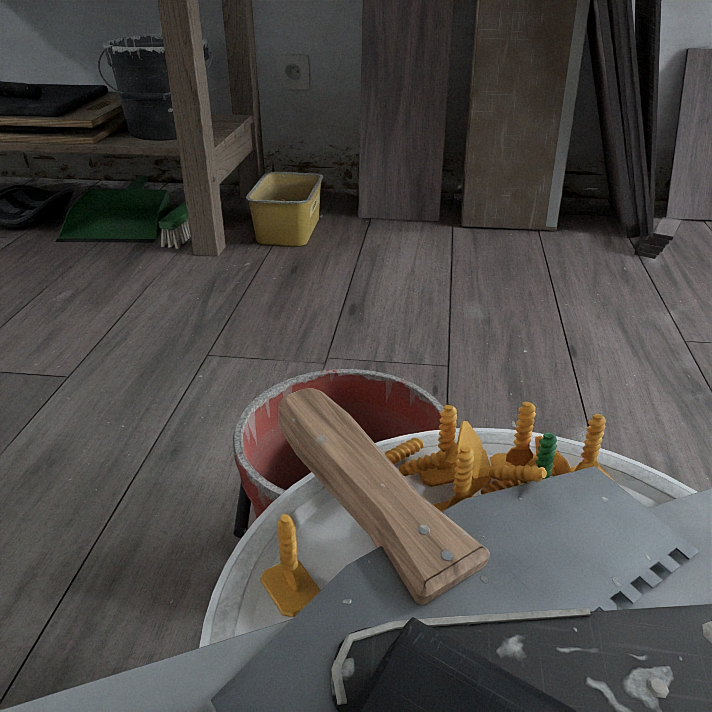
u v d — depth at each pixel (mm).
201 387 1069
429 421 720
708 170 1633
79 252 1523
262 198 1600
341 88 1749
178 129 1358
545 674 301
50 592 739
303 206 1483
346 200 1803
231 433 971
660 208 1735
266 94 1782
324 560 379
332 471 376
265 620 348
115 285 1380
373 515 355
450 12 1497
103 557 780
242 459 634
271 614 351
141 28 1738
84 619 710
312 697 288
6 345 1182
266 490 602
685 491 420
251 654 317
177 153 1449
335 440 390
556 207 1575
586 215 1697
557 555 354
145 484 882
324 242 1562
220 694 286
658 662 309
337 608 321
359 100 1758
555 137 1505
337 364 1123
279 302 1311
